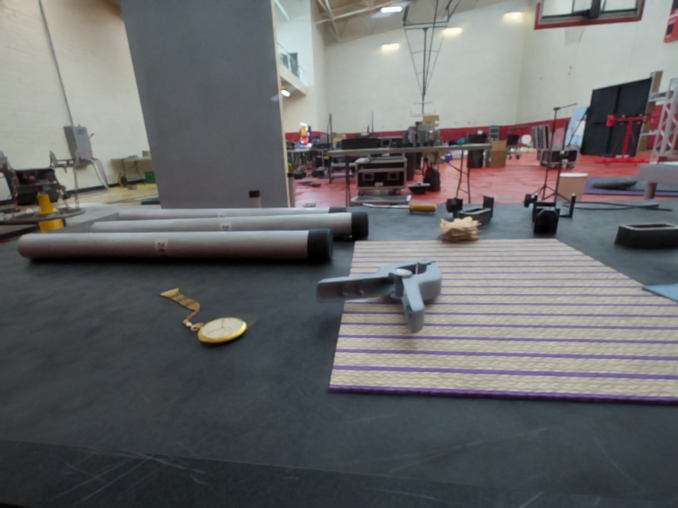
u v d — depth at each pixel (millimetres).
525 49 29048
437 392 262
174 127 2989
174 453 223
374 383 274
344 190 6451
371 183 5271
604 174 7099
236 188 3101
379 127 32685
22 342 367
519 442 219
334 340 344
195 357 326
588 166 9038
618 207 899
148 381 295
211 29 2715
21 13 6854
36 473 206
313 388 277
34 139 7101
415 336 338
